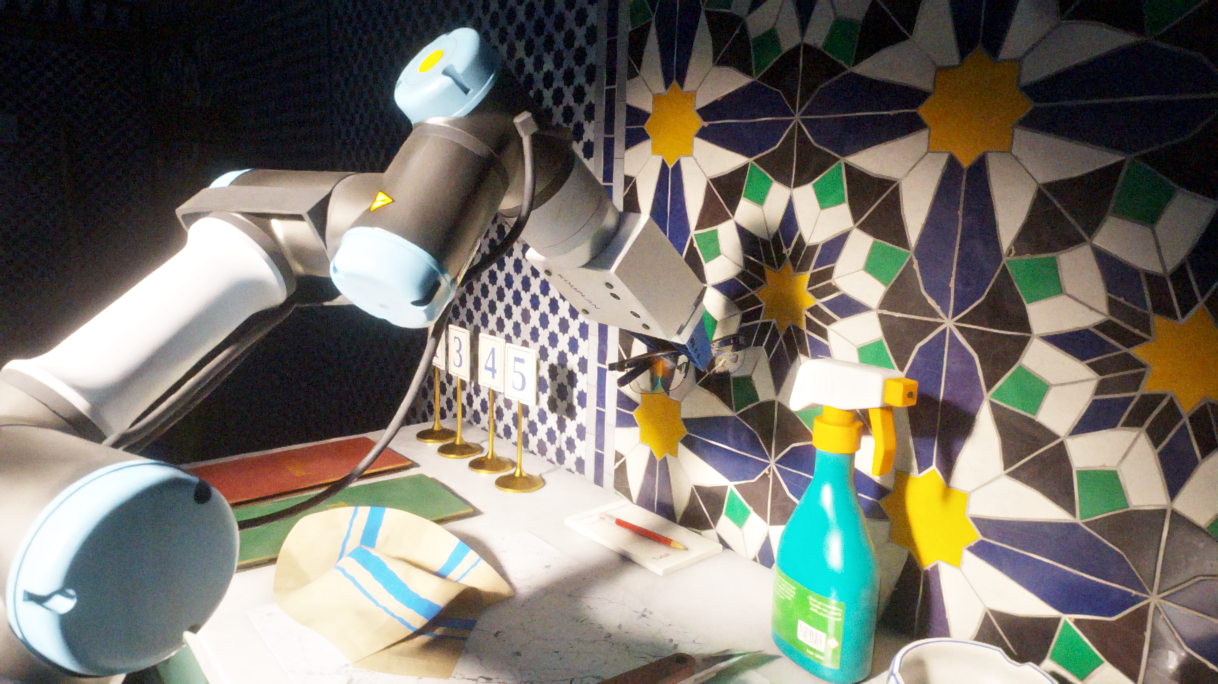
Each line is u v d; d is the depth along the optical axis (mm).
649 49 792
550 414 984
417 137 437
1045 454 535
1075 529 524
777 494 716
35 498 279
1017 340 542
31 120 2410
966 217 562
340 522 708
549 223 499
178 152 2370
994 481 563
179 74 2276
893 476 625
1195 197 458
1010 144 534
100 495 275
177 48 2267
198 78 2120
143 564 285
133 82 2560
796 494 700
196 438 2348
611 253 521
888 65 597
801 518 575
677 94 768
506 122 451
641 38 800
